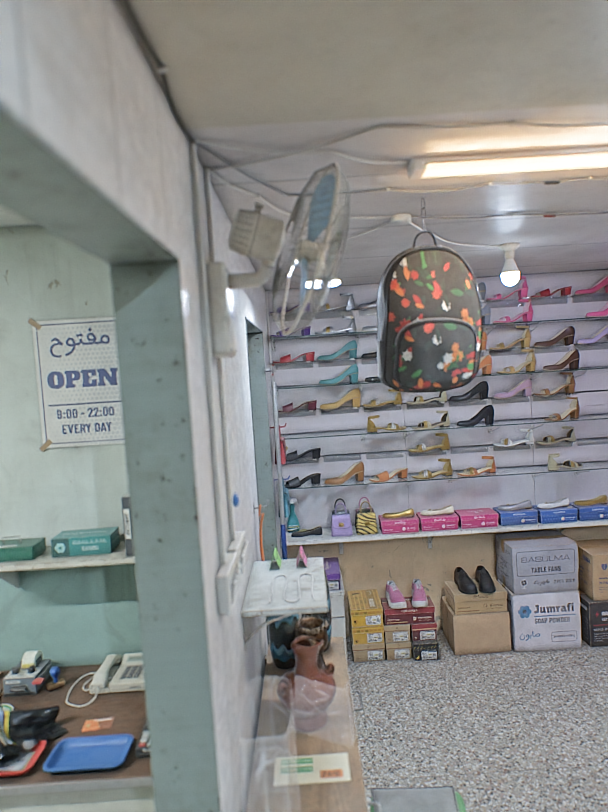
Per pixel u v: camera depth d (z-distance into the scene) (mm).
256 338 3164
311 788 1450
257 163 1423
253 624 1880
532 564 3483
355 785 1451
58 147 545
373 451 3757
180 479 1070
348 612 3722
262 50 912
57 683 1966
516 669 3315
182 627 1087
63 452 2073
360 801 1397
